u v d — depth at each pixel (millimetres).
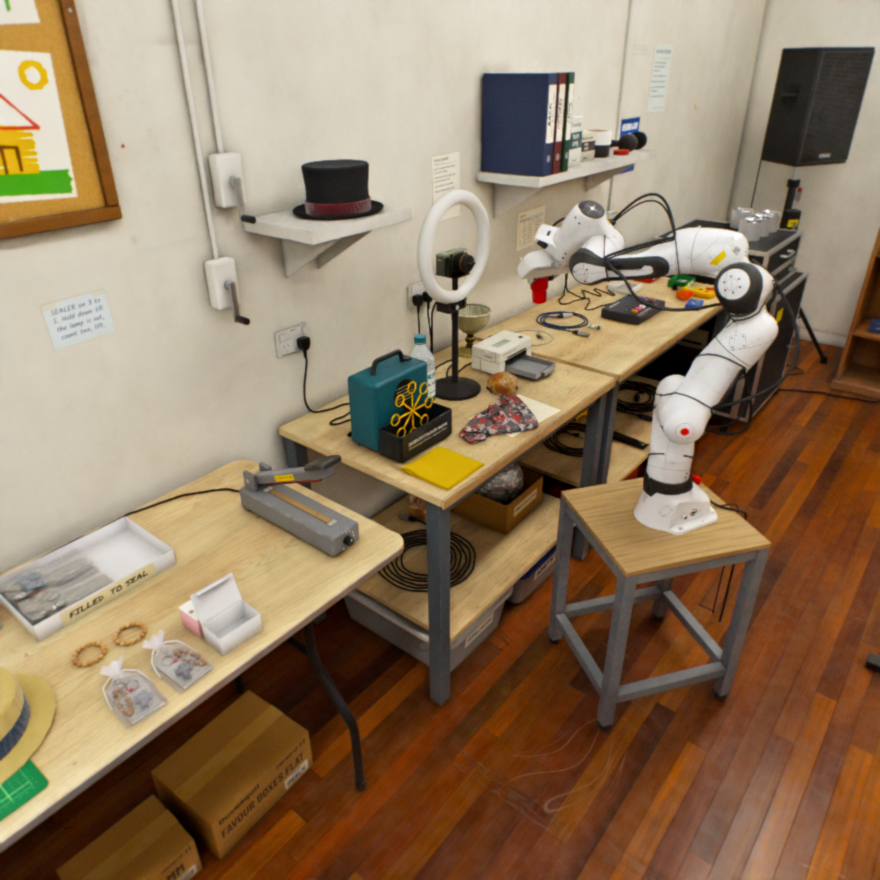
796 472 3220
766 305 1618
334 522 1549
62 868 1554
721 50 3816
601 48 2845
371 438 1877
